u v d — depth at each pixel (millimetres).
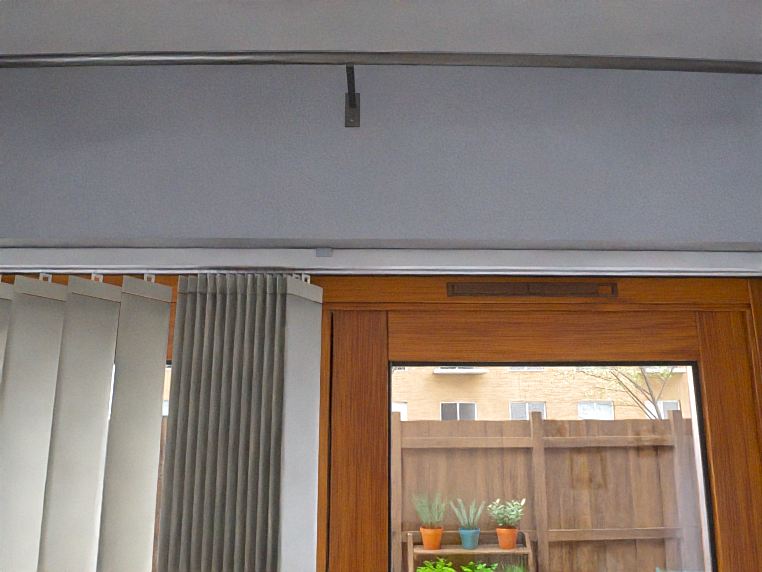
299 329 788
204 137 794
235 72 818
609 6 729
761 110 814
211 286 776
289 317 769
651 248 802
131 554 735
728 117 811
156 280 956
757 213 777
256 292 786
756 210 778
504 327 958
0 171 780
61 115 800
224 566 693
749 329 948
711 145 800
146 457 775
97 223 764
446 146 794
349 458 908
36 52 821
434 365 957
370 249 803
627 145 798
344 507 891
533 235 766
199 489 718
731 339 958
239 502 712
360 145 793
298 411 766
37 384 784
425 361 956
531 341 954
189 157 787
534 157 792
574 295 951
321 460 907
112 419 733
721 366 947
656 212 776
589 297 956
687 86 822
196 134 795
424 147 794
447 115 805
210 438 729
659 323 963
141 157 786
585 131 802
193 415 739
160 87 811
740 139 803
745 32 771
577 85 819
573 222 771
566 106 811
